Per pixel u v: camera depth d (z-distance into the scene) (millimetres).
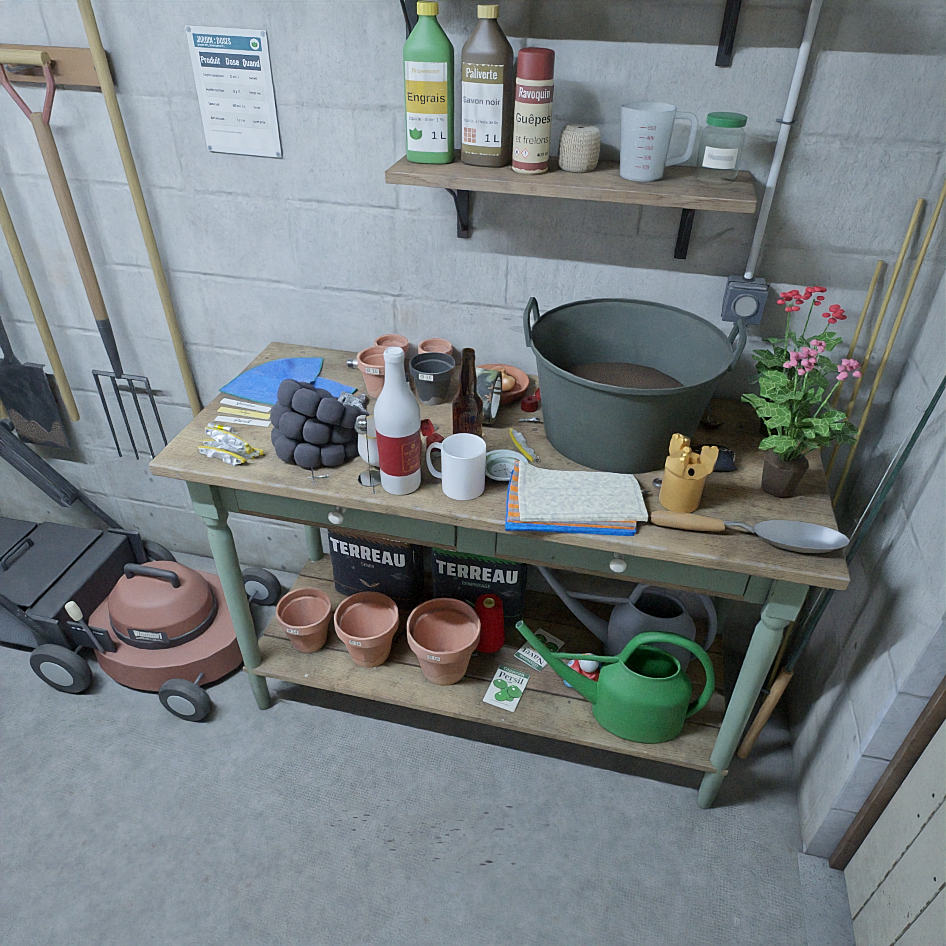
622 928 1561
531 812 1761
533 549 1411
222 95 1530
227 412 1586
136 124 1617
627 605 1806
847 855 1622
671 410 1322
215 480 1419
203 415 1579
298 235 1681
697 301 1558
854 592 1626
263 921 1562
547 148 1322
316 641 1883
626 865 1665
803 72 1260
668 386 1536
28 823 1723
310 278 1739
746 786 1822
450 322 1721
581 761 1870
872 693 1450
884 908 1427
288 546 2318
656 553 1271
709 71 1309
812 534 1278
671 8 1269
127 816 1740
